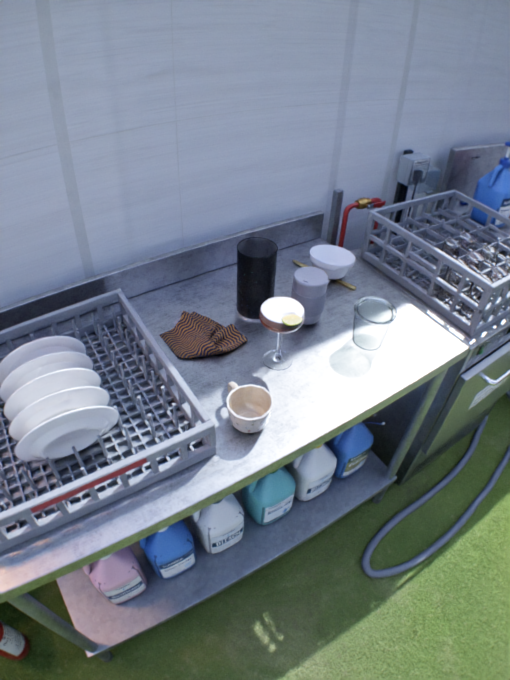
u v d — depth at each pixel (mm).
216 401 983
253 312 1170
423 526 1665
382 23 1216
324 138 1398
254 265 1070
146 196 1192
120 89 964
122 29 874
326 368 1066
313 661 1292
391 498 1764
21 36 771
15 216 1020
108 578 1129
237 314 1208
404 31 1273
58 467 827
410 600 1442
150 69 974
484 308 1167
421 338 1155
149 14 883
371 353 1108
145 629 1197
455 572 1512
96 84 926
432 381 1238
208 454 867
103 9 821
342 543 1618
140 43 918
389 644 1326
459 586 1469
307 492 1487
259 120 1232
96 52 878
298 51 1142
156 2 871
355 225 1763
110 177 1099
